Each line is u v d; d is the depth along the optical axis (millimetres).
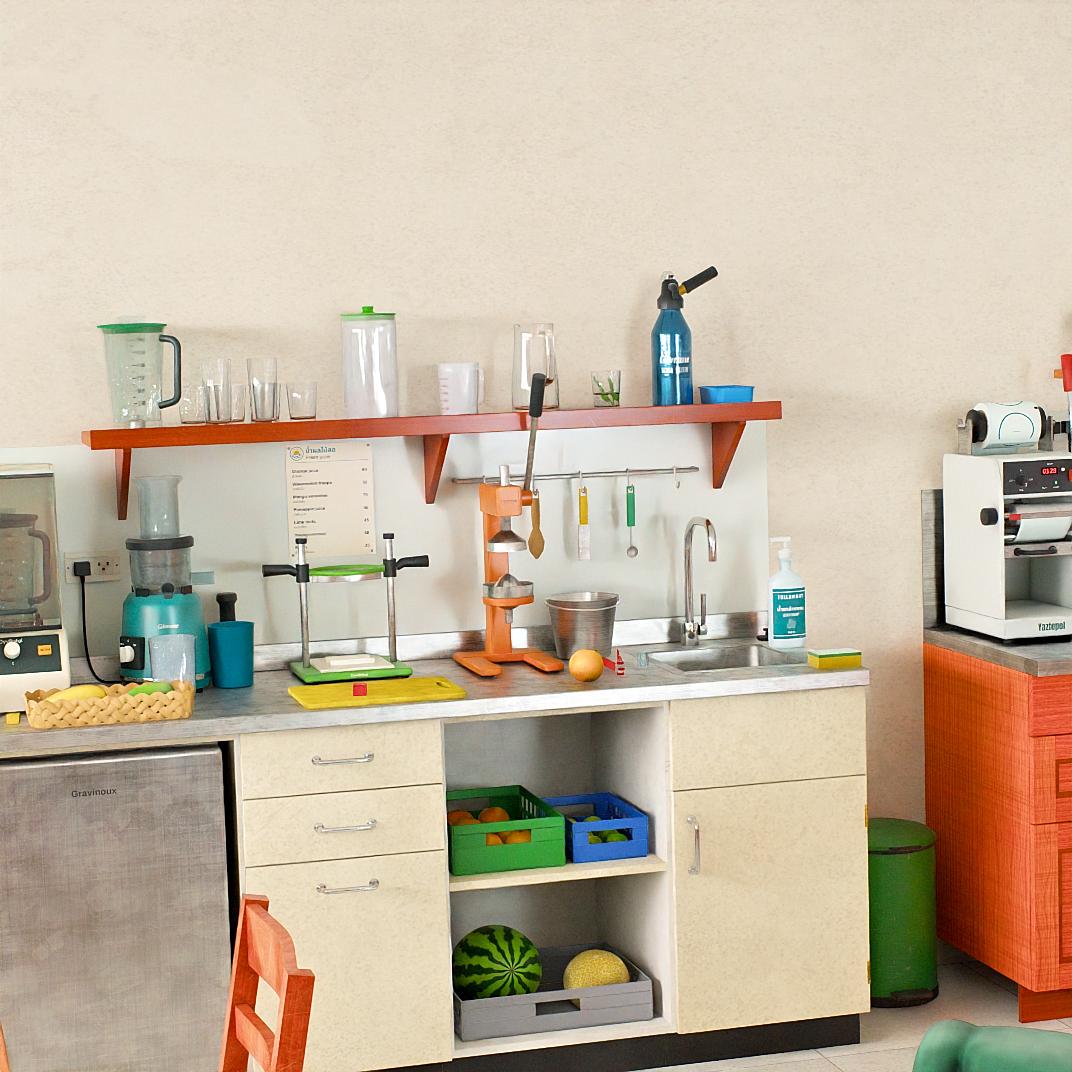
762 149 5592
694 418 5357
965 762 5622
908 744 5829
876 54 5649
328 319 5348
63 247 5177
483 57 5392
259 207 5285
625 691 4982
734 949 5130
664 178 5533
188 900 4797
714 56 5541
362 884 4892
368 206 5351
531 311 5475
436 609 5473
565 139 5461
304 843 4851
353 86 5318
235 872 4900
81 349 5206
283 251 5308
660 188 5533
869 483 5741
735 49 5553
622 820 5123
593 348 5523
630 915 5371
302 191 5307
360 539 5404
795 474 5687
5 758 4737
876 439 5736
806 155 5624
